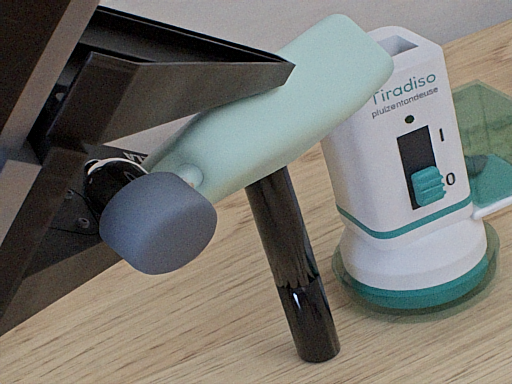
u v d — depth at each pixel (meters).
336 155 0.530
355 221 0.548
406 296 0.552
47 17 0.222
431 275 0.544
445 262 0.543
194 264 0.625
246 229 0.642
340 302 0.578
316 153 0.690
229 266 0.618
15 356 0.591
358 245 0.553
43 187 0.239
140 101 0.248
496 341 0.534
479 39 0.766
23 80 0.228
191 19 0.711
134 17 0.311
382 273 0.547
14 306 0.262
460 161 0.533
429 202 0.527
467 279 0.554
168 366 0.563
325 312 0.532
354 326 0.562
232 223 0.649
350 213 0.549
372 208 0.528
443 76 0.509
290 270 0.514
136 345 0.580
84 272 0.288
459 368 0.525
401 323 0.557
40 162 0.237
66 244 0.276
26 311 0.271
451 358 0.531
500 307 0.552
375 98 0.498
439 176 0.522
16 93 0.230
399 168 0.520
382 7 0.761
